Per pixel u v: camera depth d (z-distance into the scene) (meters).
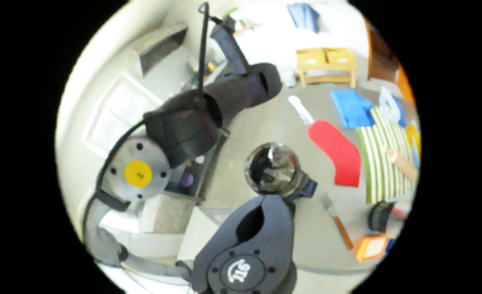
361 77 0.740
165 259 0.857
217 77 2.171
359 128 0.194
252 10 0.646
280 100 0.430
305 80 1.315
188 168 1.783
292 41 0.964
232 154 1.656
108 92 0.664
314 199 0.216
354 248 0.074
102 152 0.731
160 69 1.244
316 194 0.219
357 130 0.197
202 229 0.387
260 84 0.175
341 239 0.118
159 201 1.012
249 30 1.004
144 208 0.786
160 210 1.000
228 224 0.079
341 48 0.588
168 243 0.983
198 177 1.523
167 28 0.680
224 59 1.668
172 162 0.099
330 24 0.372
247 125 1.762
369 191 0.122
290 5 0.374
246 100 0.156
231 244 0.057
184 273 0.153
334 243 0.124
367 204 0.113
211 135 0.117
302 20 0.523
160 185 0.084
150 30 0.696
